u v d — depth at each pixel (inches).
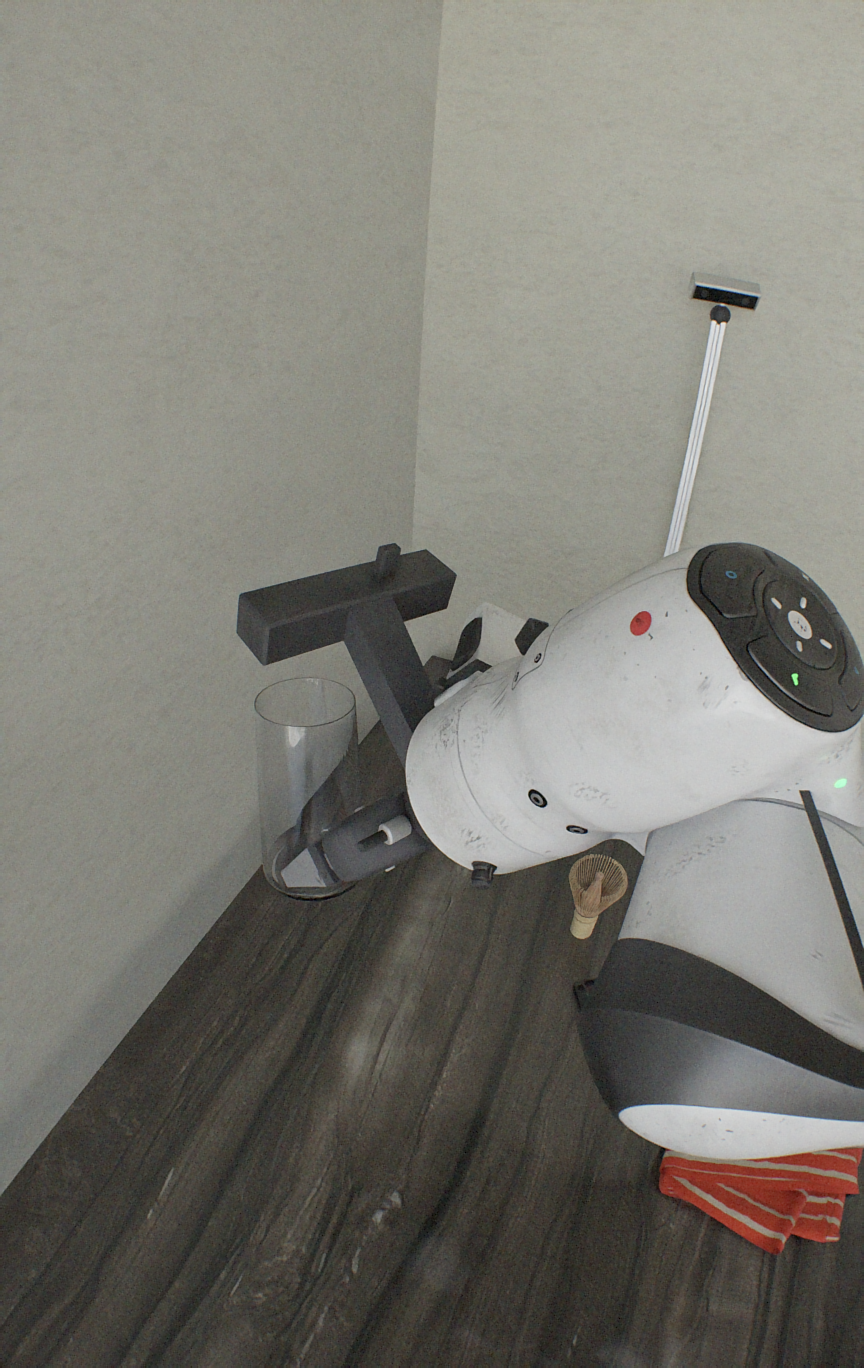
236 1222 19.70
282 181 23.94
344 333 32.36
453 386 41.73
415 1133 23.26
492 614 13.32
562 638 9.04
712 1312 17.72
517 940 31.17
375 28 24.88
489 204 34.80
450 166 34.23
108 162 16.39
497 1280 18.84
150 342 20.99
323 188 26.53
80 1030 26.18
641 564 43.47
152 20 15.14
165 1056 24.66
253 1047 25.57
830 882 7.83
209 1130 22.41
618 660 7.95
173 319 21.59
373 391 37.08
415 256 36.47
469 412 42.30
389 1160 22.29
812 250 30.06
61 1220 18.52
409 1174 21.90
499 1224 20.52
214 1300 17.33
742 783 7.84
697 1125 7.06
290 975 28.63
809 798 8.55
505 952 30.58
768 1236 19.48
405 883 33.57
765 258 31.24
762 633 7.17
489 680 10.88
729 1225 20.04
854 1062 6.53
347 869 13.53
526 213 34.42
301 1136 22.72
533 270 36.12
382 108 28.06
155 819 28.82
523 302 37.36
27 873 21.91
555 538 44.78
